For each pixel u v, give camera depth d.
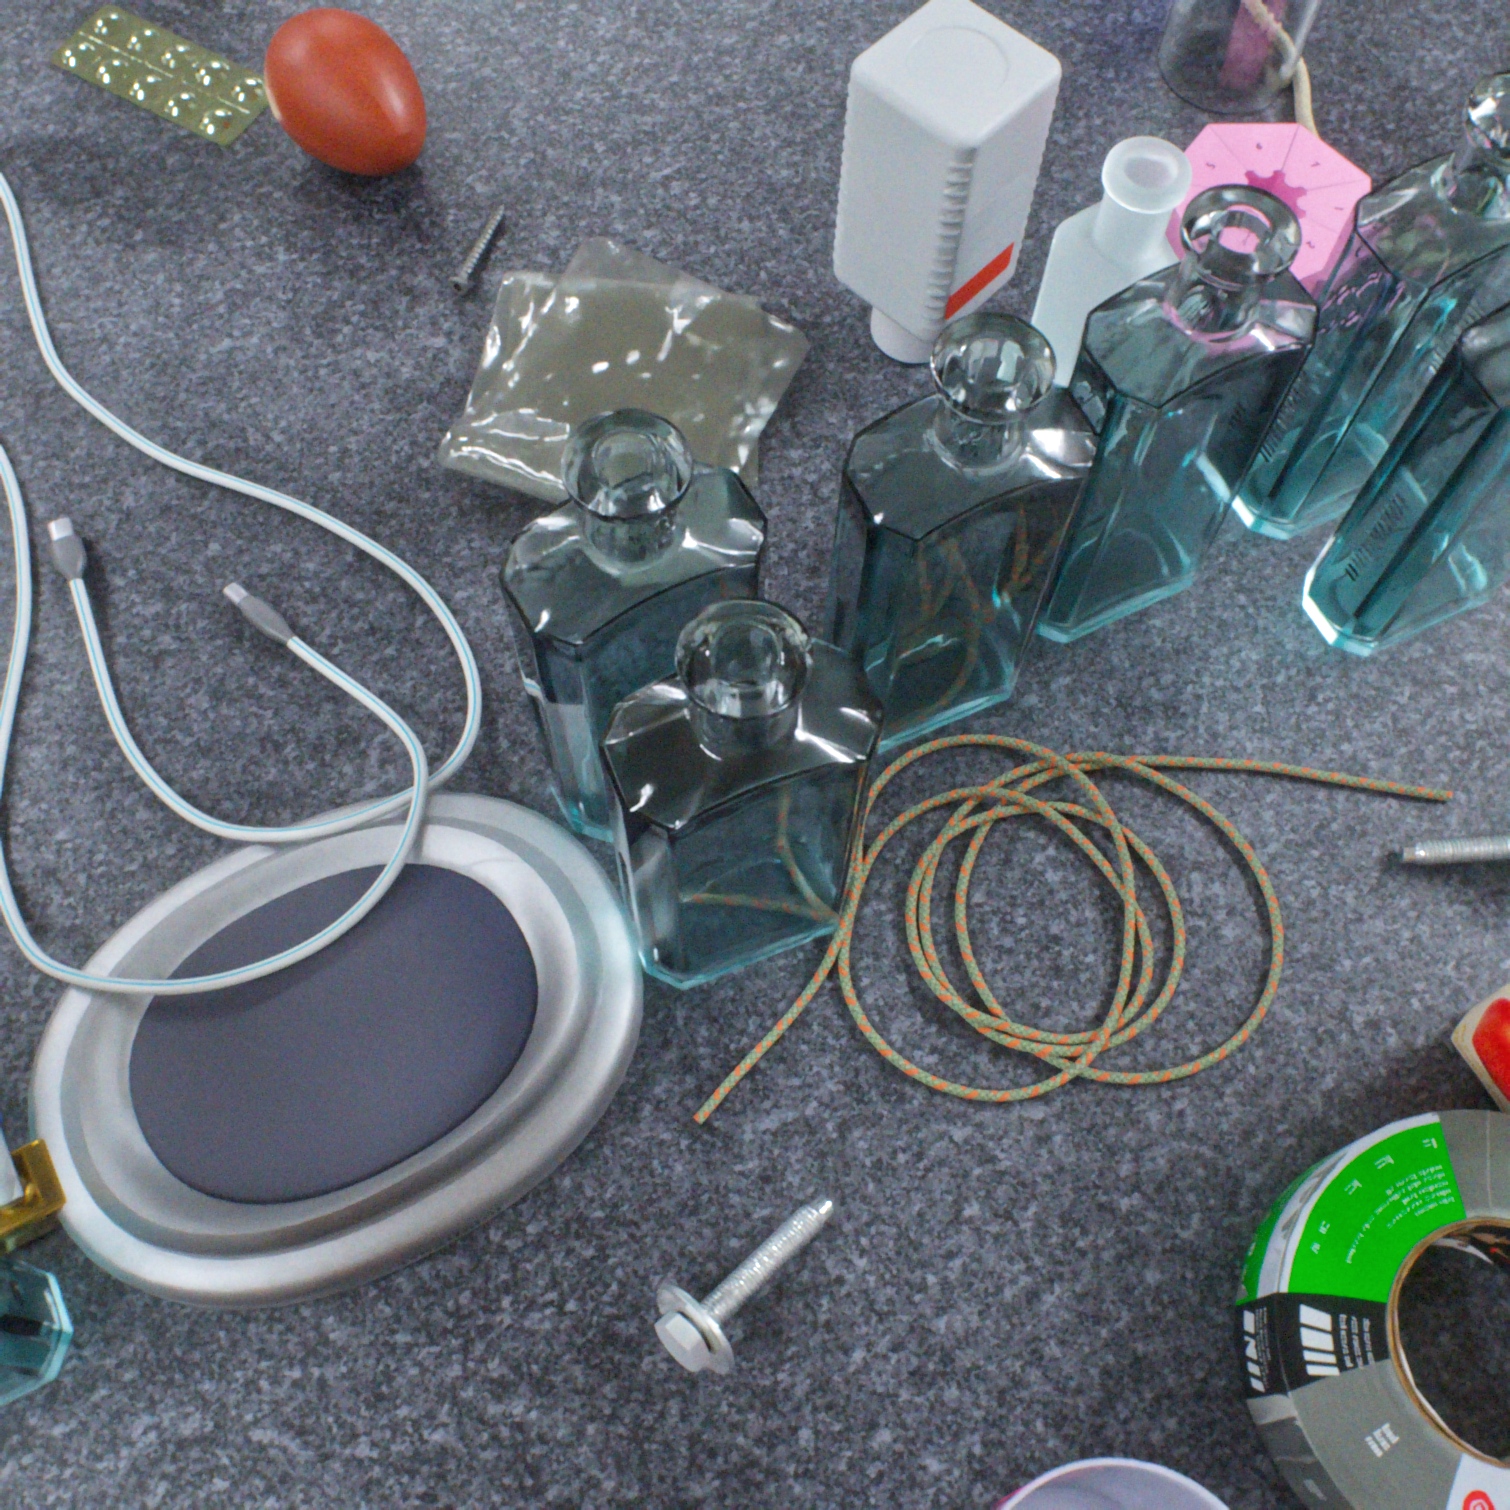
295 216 0.682
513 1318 0.499
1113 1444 0.488
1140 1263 0.510
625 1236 0.510
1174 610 0.610
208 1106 0.501
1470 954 0.555
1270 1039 0.541
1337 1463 0.449
